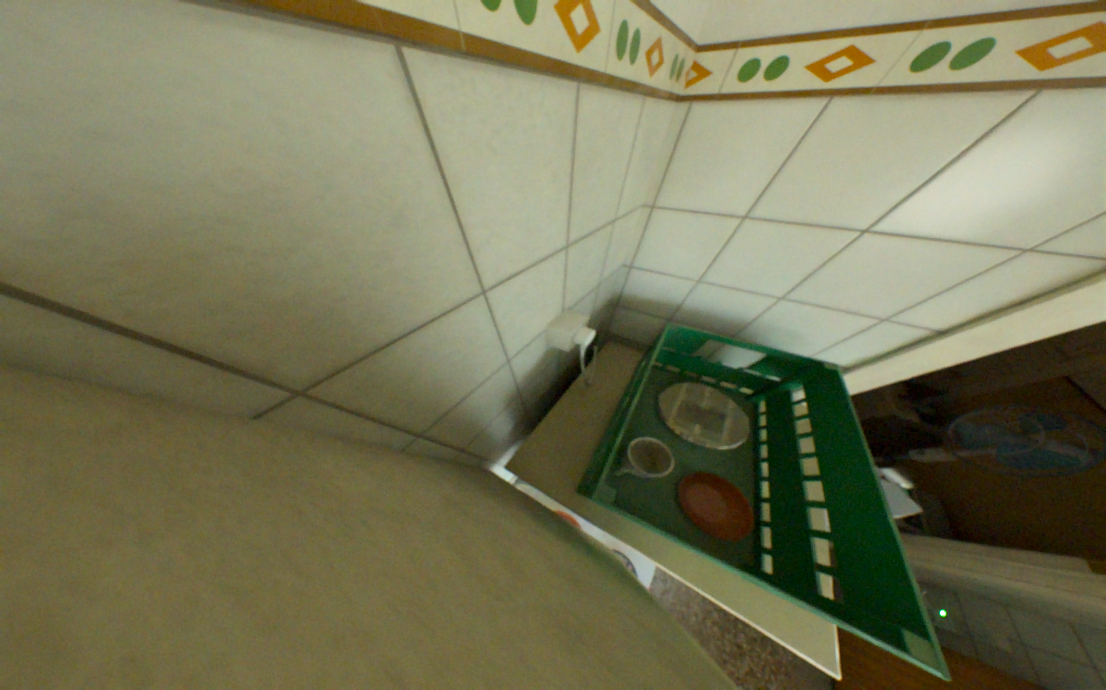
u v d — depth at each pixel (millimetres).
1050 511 979
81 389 70
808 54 243
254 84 71
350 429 170
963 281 318
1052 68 197
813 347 487
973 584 930
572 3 129
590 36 149
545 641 82
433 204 132
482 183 150
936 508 1180
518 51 120
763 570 348
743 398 586
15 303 61
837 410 369
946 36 207
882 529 253
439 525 121
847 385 505
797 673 1071
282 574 52
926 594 1129
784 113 280
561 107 168
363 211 109
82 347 72
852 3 216
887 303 374
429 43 93
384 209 115
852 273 366
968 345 358
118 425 65
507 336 284
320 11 71
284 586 50
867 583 243
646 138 301
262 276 94
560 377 662
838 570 269
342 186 99
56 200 59
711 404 551
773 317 477
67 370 72
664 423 537
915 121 246
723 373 556
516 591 103
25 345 65
